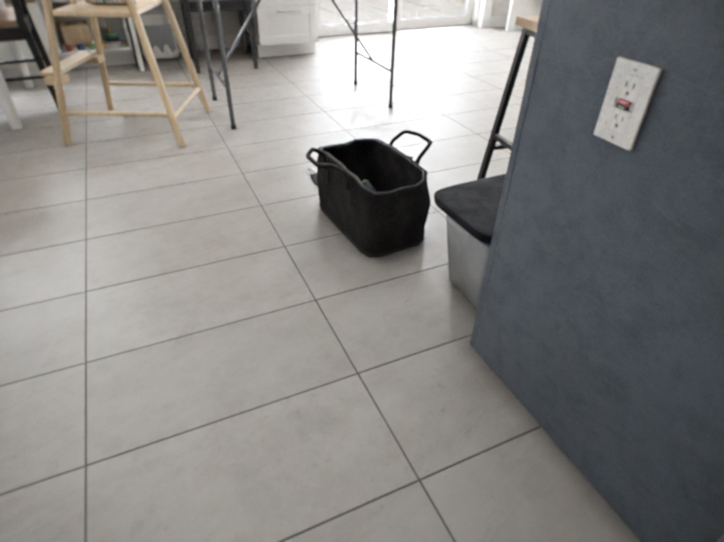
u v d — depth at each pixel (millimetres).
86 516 904
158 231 1694
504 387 1165
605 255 801
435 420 1086
